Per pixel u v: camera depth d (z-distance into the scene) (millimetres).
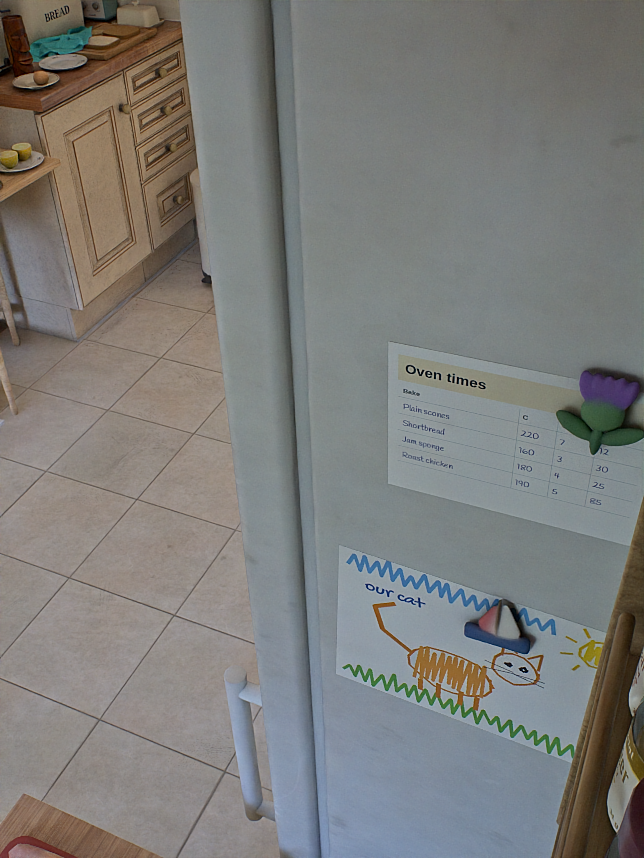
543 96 382
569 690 603
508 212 420
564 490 503
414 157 423
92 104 3004
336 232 465
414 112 410
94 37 3133
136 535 2550
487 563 564
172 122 3466
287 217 484
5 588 2409
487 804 728
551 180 402
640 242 402
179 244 3834
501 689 632
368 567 613
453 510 549
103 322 3448
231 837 1861
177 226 3673
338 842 880
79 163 3016
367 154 432
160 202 3530
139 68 3193
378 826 827
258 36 423
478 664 626
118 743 2037
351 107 421
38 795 1944
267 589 678
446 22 381
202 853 1836
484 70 386
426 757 724
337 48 407
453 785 732
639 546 402
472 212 427
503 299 448
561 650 583
